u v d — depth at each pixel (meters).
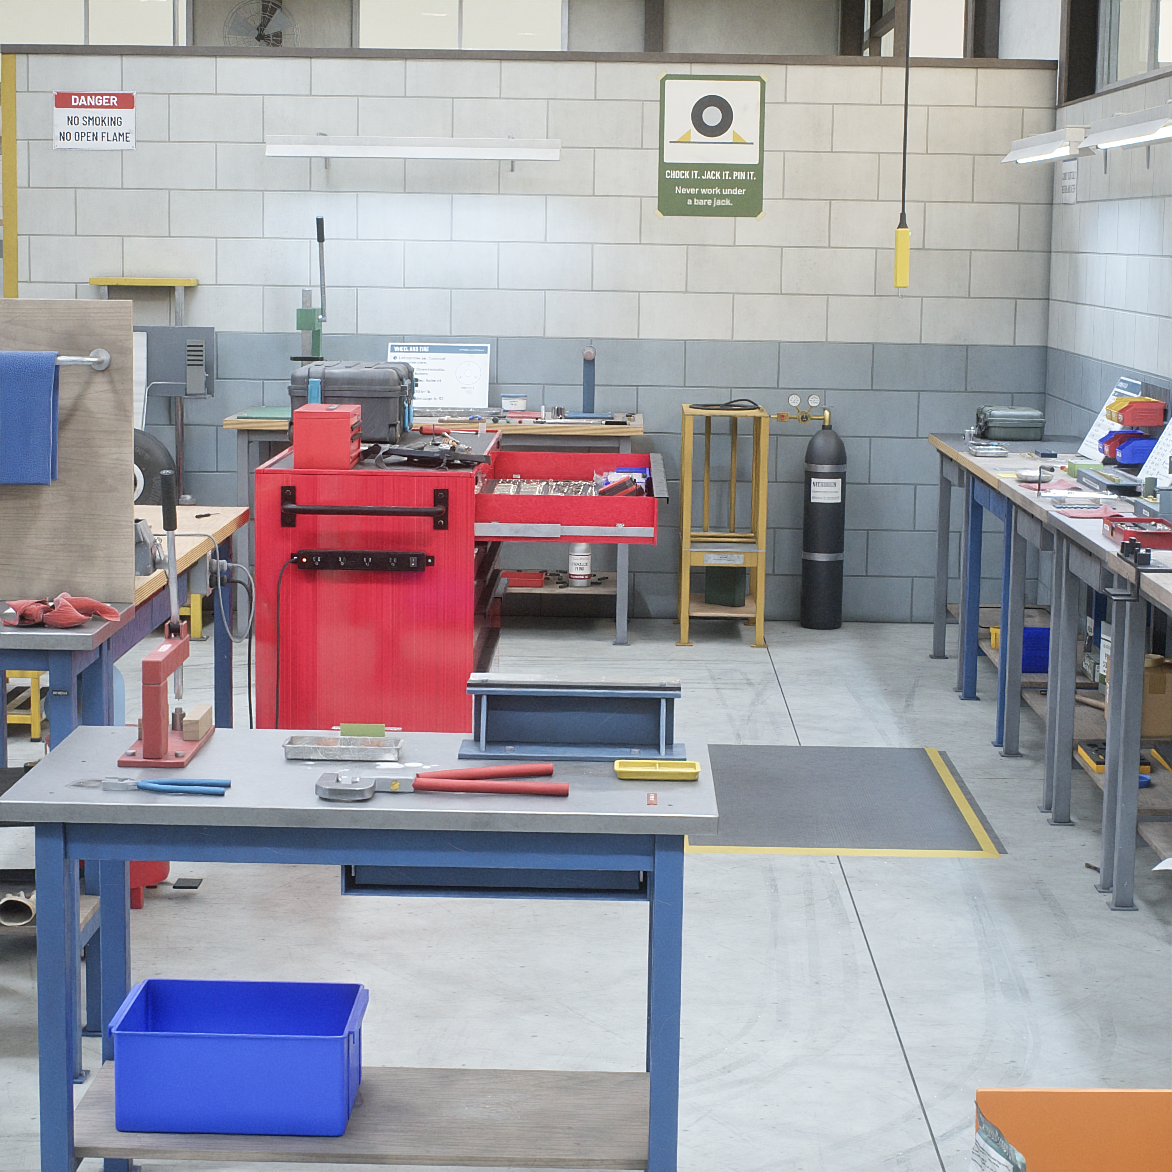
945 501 10.108
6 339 5.134
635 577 11.100
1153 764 7.102
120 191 10.898
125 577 5.198
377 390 7.662
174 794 3.910
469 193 10.880
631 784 4.037
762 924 6.203
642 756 4.206
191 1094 4.065
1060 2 11.612
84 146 10.870
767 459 10.300
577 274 10.922
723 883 6.591
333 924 6.138
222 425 11.032
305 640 6.852
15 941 5.941
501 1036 5.304
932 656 10.198
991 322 10.927
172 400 11.019
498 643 8.281
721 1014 5.479
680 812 3.847
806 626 10.913
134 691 9.170
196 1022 4.347
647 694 4.240
